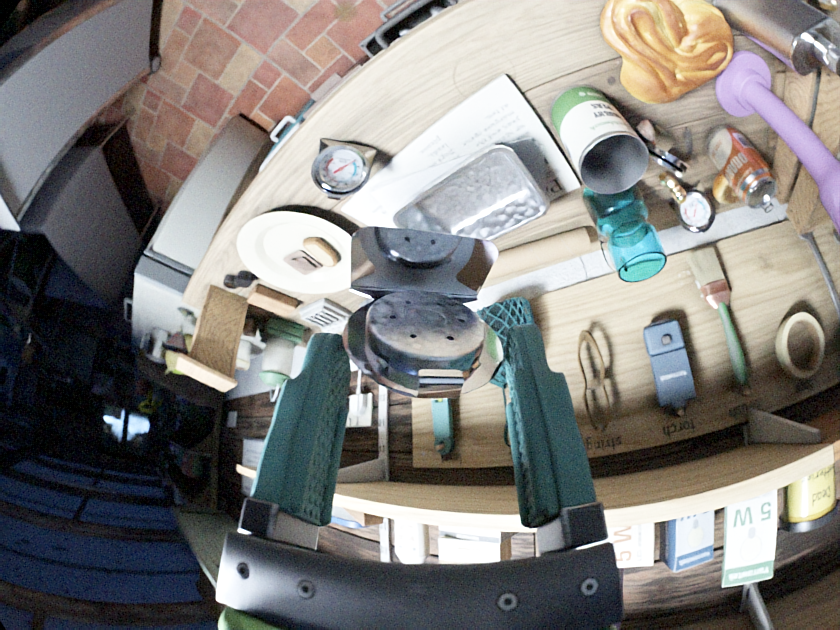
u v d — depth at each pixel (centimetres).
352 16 62.9
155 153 88.3
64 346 217.7
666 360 37.8
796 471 11.4
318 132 29.2
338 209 41.5
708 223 33.3
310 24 62.3
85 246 59.5
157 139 82.2
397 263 14.5
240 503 108.0
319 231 45.1
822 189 10.5
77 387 231.2
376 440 72.1
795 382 25.1
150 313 72.3
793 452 14.0
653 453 38.5
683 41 13.5
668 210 40.6
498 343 13.8
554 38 19.6
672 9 10.9
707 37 11.6
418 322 12.5
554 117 27.0
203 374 52.1
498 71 23.7
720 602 20.3
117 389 319.4
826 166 9.1
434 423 58.5
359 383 78.5
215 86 72.5
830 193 9.5
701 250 38.3
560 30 18.6
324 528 72.5
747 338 32.7
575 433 7.9
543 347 10.4
